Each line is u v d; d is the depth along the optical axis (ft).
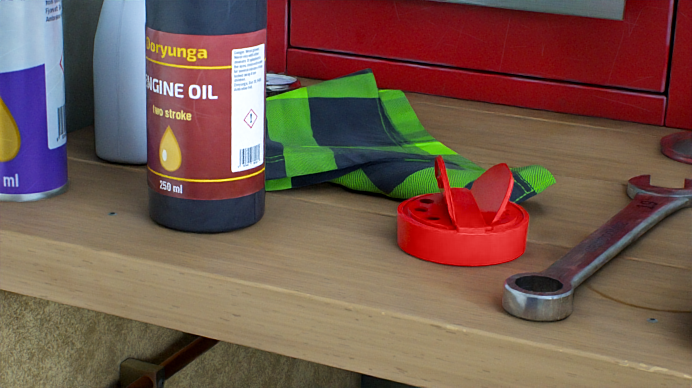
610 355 1.815
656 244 2.252
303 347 2.021
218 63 2.142
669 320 1.938
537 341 1.853
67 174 2.449
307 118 2.816
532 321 1.920
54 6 2.320
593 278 2.091
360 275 2.074
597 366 1.816
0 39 2.283
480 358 1.893
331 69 3.335
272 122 2.786
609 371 1.811
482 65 3.156
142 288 2.128
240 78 2.168
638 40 2.977
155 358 3.179
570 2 2.908
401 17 3.214
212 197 2.210
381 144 2.721
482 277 2.081
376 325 1.954
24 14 2.277
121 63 2.537
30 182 2.369
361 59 3.292
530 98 3.125
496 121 3.015
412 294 2.005
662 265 2.165
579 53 3.044
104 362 2.980
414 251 2.153
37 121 2.343
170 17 2.130
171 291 2.104
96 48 2.564
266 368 3.741
